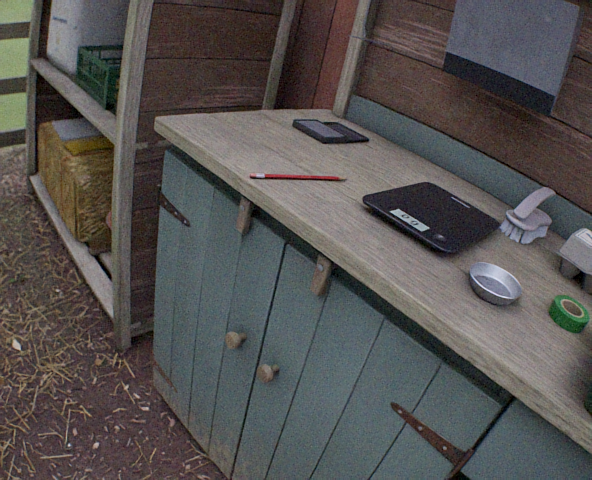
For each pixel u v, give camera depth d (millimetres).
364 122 1123
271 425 846
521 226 716
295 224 643
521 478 463
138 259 1311
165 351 1141
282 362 773
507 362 445
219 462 1074
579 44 701
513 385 439
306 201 679
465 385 512
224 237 820
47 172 1921
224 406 970
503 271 585
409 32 981
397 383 592
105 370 1354
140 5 916
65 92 1403
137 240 1276
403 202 711
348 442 691
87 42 1577
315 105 1424
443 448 547
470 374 523
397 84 1045
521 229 722
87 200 1636
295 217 640
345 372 663
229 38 1137
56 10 1616
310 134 961
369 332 612
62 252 1808
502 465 483
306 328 707
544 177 831
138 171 1162
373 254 586
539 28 655
